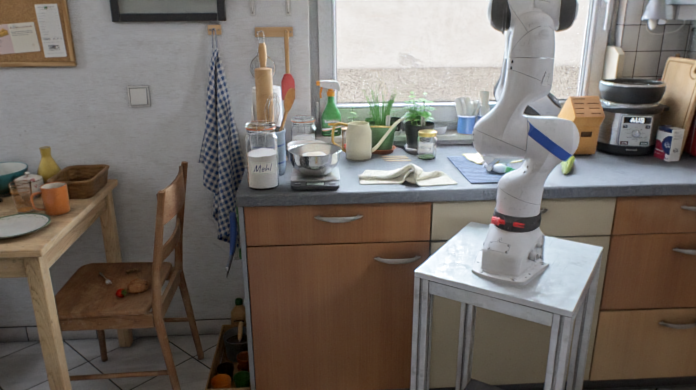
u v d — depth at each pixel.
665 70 2.230
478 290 1.382
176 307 2.530
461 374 1.933
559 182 1.856
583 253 1.562
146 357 2.411
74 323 1.911
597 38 2.319
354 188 1.811
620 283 1.961
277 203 1.773
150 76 2.209
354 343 1.971
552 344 1.317
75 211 1.945
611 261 1.932
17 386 2.233
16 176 2.108
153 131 2.277
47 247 1.685
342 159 2.148
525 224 1.433
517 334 2.001
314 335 1.952
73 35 2.144
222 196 2.248
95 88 2.210
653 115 2.100
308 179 1.832
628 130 2.101
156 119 2.263
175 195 1.924
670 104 2.182
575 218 1.873
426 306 1.477
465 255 1.554
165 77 2.214
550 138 1.365
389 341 1.978
